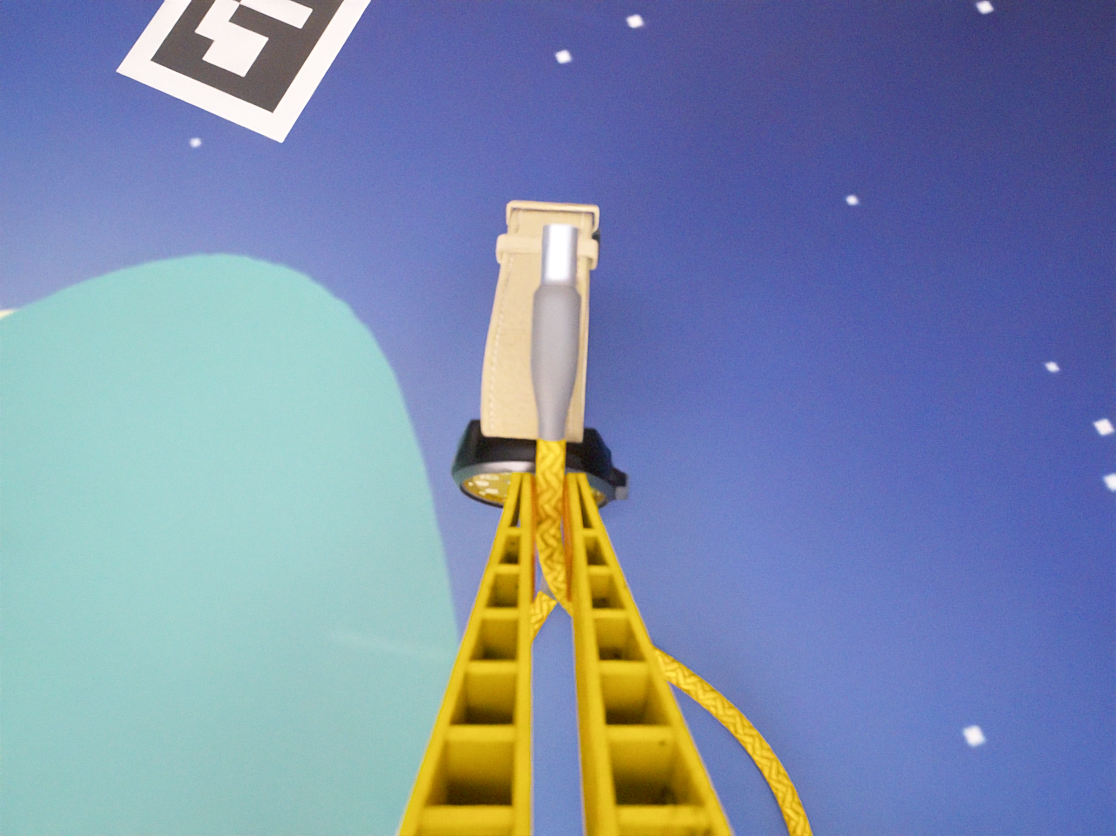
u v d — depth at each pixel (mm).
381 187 263
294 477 240
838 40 271
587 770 106
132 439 245
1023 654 221
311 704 224
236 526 237
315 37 278
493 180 262
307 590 232
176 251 260
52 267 260
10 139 272
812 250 252
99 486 242
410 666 226
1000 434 236
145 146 270
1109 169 256
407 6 280
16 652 230
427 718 222
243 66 276
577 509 154
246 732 223
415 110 270
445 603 229
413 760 219
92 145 271
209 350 251
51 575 235
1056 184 255
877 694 220
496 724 116
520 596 127
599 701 106
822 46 271
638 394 243
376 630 228
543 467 158
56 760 223
